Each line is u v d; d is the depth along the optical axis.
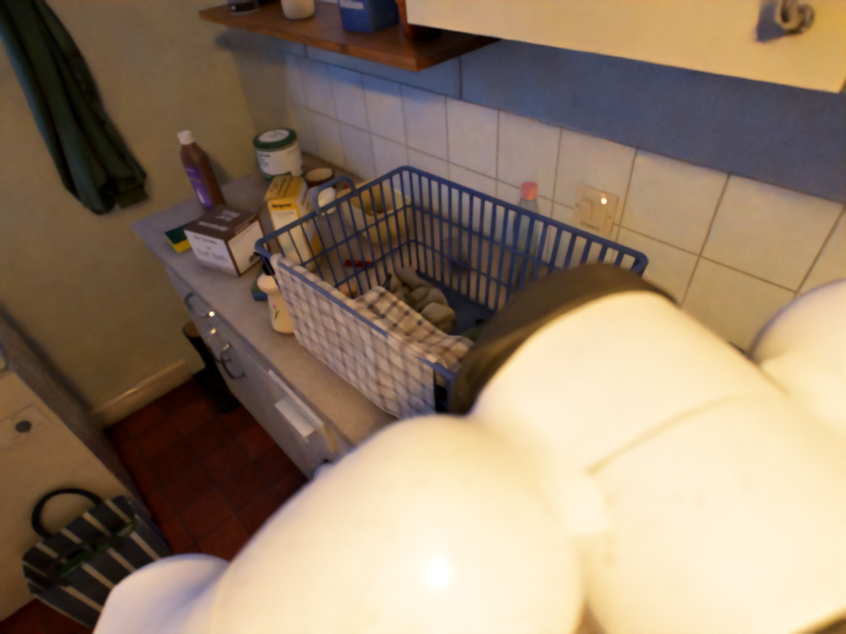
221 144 1.876
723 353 0.189
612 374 0.186
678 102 0.769
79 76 1.357
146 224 1.436
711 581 0.144
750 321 0.858
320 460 1.256
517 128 1.008
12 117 1.441
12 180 1.509
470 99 1.070
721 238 0.821
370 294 0.984
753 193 0.750
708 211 0.813
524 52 0.918
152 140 1.713
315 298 0.778
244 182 1.577
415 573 0.136
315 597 0.149
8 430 1.274
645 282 0.223
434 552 0.137
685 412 0.168
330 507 0.160
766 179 0.736
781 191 0.722
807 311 0.209
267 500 1.787
